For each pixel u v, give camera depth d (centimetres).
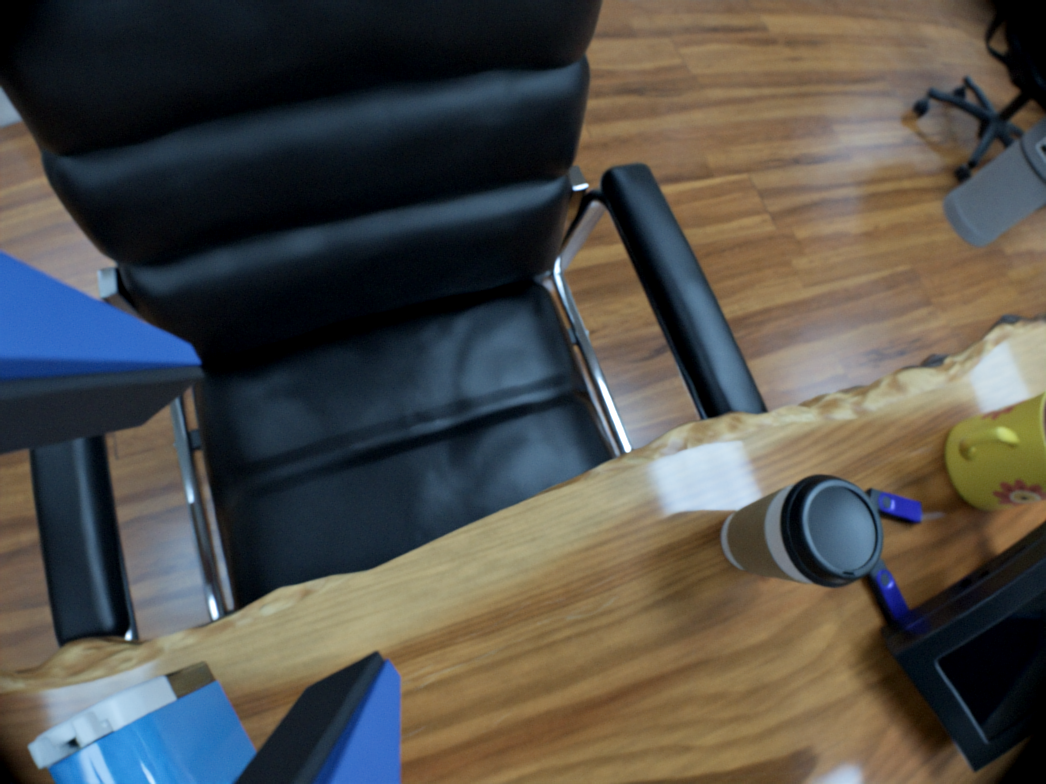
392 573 35.7
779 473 41.8
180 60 33.3
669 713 35.3
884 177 162.4
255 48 34.6
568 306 87.2
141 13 29.9
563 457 65.8
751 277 141.5
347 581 35.2
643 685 35.6
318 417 63.5
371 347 66.9
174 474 106.8
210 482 63.1
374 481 61.8
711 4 177.1
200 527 69.5
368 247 55.2
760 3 182.2
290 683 32.8
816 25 183.6
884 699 37.3
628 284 135.4
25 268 5.0
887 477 43.1
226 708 31.0
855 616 39.0
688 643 36.9
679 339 54.7
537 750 33.5
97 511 41.6
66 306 5.4
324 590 34.8
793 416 43.7
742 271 141.7
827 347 138.2
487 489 62.7
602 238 138.6
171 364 6.8
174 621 98.5
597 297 133.0
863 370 137.8
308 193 47.7
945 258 155.8
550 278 89.4
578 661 35.6
